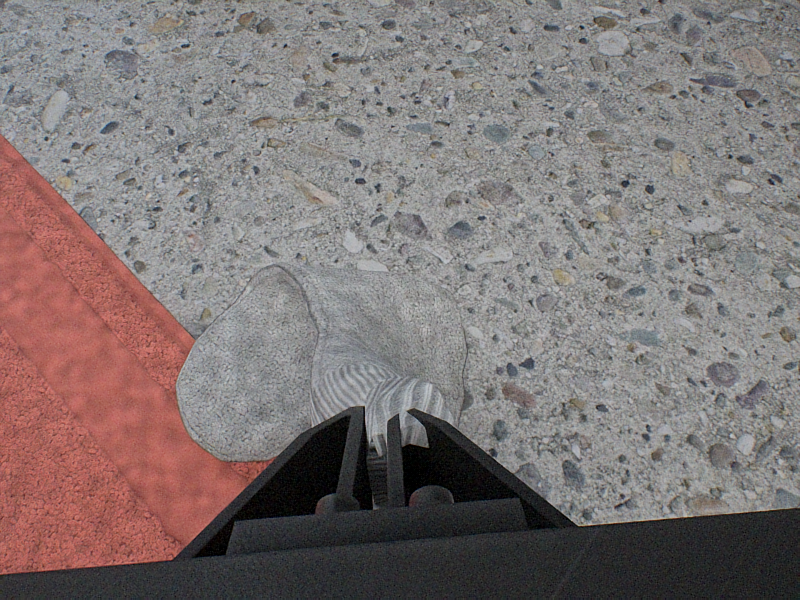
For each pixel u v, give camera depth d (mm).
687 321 285
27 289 282
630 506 247
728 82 354
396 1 380
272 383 256
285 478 85
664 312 287
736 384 271
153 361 267
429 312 261
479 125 336
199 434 245
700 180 322
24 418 255
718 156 329
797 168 327
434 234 304
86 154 322
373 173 320
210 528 74
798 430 262
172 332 273
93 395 260
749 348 279
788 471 255
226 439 244
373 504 113
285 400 253
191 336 274
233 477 246
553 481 251
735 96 349
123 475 245
